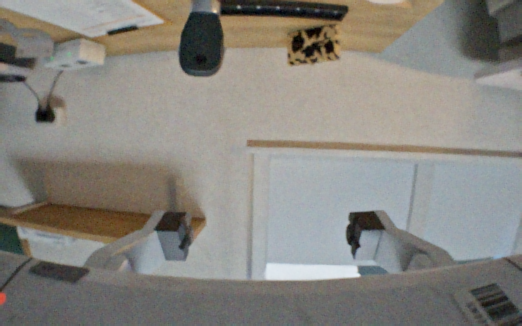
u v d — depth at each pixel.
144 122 0.770
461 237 0.914
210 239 0.809
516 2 0.422
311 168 0.914
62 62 0.563
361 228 0.095
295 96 0.733
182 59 0.234
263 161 0.895
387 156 0.718
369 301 0.053
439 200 0.900
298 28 0.550
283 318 0.050
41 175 0.824
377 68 0.706
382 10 0.421
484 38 0.661
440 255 0.075
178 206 0.788
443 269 0.061
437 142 0.723
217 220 0.798
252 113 0.747
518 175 0.862
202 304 0.053
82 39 0.538
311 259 0.962
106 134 0.784
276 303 0.054
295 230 0.949
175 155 0.778
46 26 0.438
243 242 0.803
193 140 0.768
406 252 0.085
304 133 0.746
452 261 0.071
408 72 0.700
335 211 0.930
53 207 0.786
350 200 0.921
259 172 0.901
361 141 0.739
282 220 0.946
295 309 0.052
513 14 0.446
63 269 0.060
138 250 0.088
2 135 0.816
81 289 0.054
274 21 0.515
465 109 0.702
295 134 0.748
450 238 0.917
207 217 0.799
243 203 0.785
